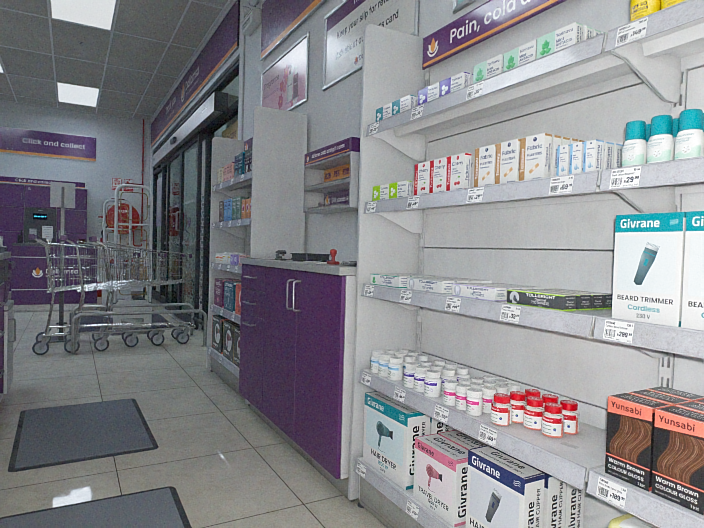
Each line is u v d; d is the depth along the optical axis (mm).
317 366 2063
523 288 1370
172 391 3349
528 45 1233
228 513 1837
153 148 9277
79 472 2131
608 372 1306
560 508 1277
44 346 4319
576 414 1296
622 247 1018
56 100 8424
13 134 8591
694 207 1130
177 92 7124
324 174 2988
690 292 907
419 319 2011
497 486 1290
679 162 906
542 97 1468
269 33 3822
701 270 891
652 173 945
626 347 1264
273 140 3063
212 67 5364
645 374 1222
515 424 1330
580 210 1383
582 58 1073
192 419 2821
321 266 2016
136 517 1782
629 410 1001
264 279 2636
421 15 2189
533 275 1520
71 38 5858
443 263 1887
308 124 3220
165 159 7633
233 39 4676
